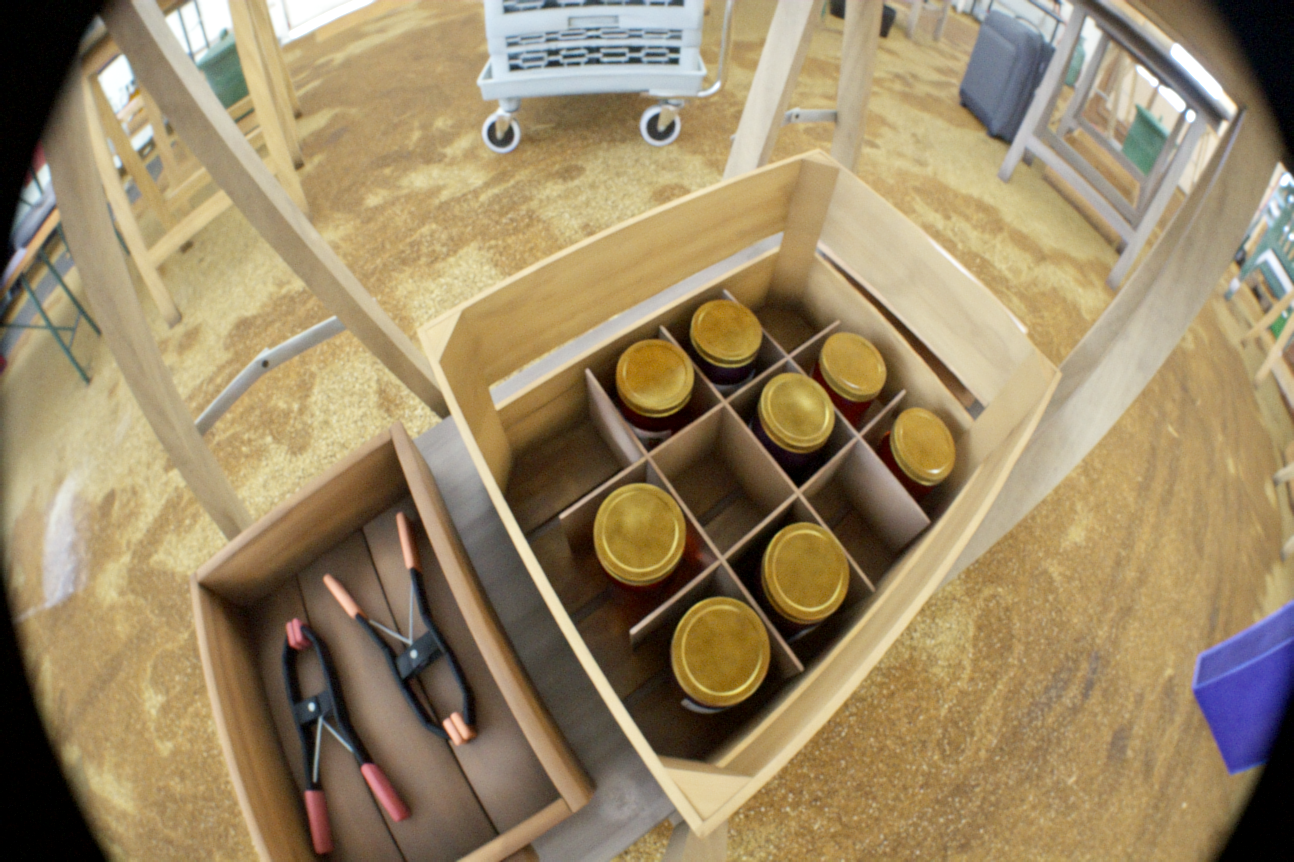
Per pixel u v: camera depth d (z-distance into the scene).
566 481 0.442
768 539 0.425
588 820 0.306
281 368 0.755
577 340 0.530
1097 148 1.456
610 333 0.537
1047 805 0.448
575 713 0.348
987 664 0.571
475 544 0.411
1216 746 0.403
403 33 1.799
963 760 0.503
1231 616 0.554
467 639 0.358
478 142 1.149
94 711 0.344
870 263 0.436
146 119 1.361
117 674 0.404
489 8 0.795
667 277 0.412
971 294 0.352
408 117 1.253
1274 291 1.052
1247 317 1.468
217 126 0.174
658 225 0.360
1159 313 0.240
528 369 0.507
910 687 0.560
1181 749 0.432
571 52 0.910
